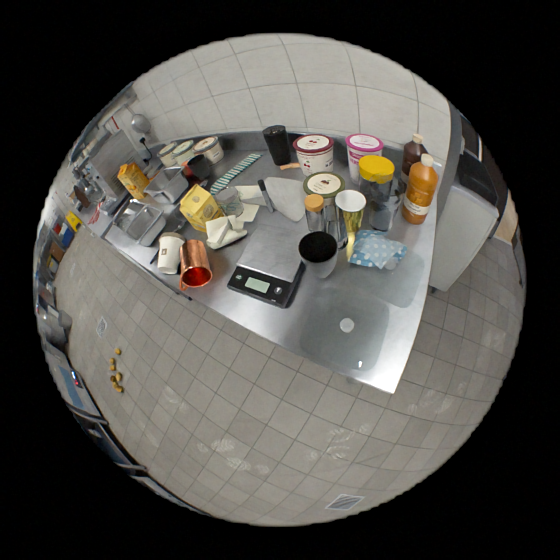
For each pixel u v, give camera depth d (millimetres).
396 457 845
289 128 726
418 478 624
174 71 508
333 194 534
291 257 534
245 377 1327
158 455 1107
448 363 1036
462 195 591
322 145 589
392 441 918
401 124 481
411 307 445
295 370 1285
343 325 468
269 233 583
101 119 887
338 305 491
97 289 2122
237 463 1045
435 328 1169
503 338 894
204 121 839
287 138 688
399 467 788
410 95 351
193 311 1636
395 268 497
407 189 474
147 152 1208
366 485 783
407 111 420
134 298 1861
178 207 682
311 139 619
